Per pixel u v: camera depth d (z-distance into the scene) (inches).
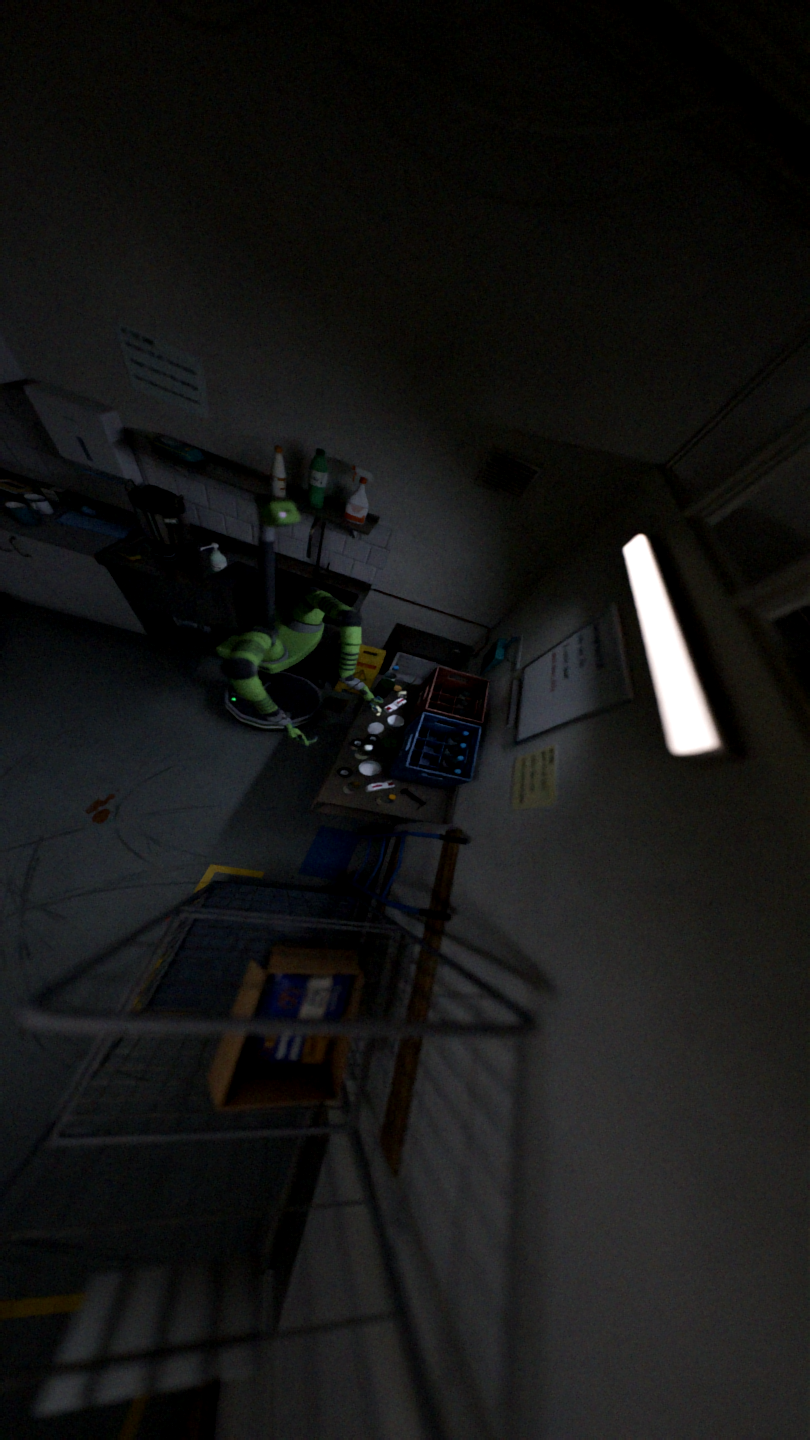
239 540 79.30
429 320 43.12
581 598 55.66
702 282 37.52
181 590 72.71
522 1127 21.33
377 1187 35.30
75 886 66.18
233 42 29.68
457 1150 29.05
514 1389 16.26
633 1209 18.12
